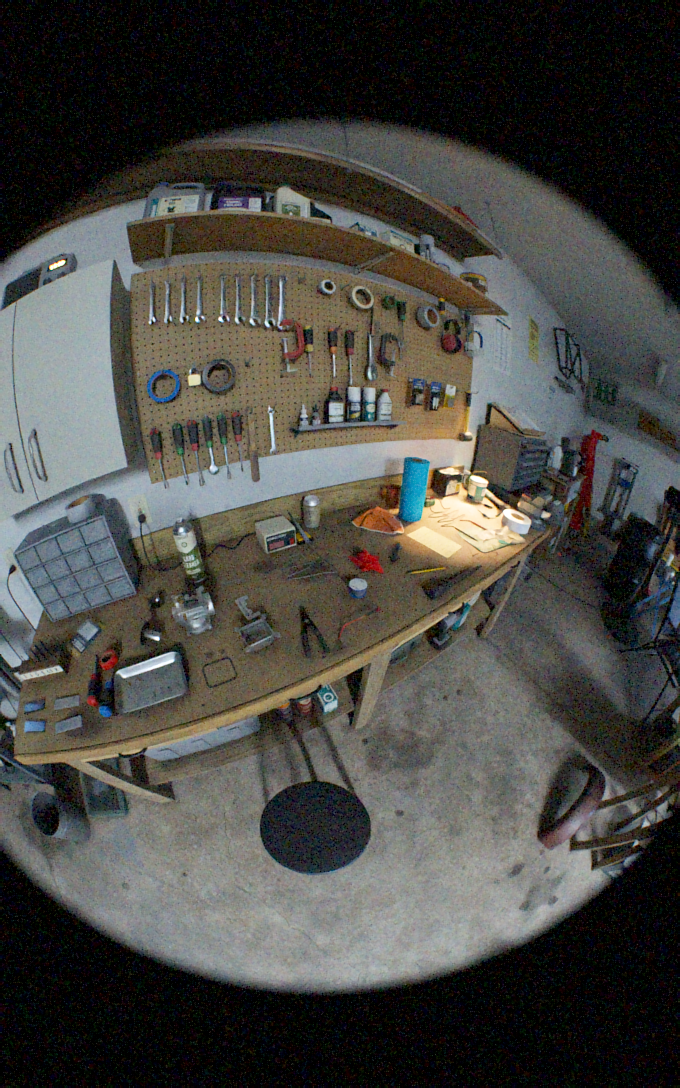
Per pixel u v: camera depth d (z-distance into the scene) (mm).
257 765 1064
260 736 995
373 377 957
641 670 1019
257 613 733
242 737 985
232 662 602
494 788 835
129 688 503
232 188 238
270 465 1014
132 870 404
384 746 1146
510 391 1502
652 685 849
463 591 797
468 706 1273
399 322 884
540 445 1378
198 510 957
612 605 1665
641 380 1355
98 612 703
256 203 299
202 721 469
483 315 1044
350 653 627
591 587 1972
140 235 226
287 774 1033
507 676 1389
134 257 319
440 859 589
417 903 401
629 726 730
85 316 287
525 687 1292
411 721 1250
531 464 1379
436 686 1414
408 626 689
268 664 602
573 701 1098
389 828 778
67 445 436
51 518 639
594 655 1329
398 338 929
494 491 1501
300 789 555
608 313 679
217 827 758
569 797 601
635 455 2142
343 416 1027
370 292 725
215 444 848
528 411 1755
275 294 639
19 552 480
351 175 246
